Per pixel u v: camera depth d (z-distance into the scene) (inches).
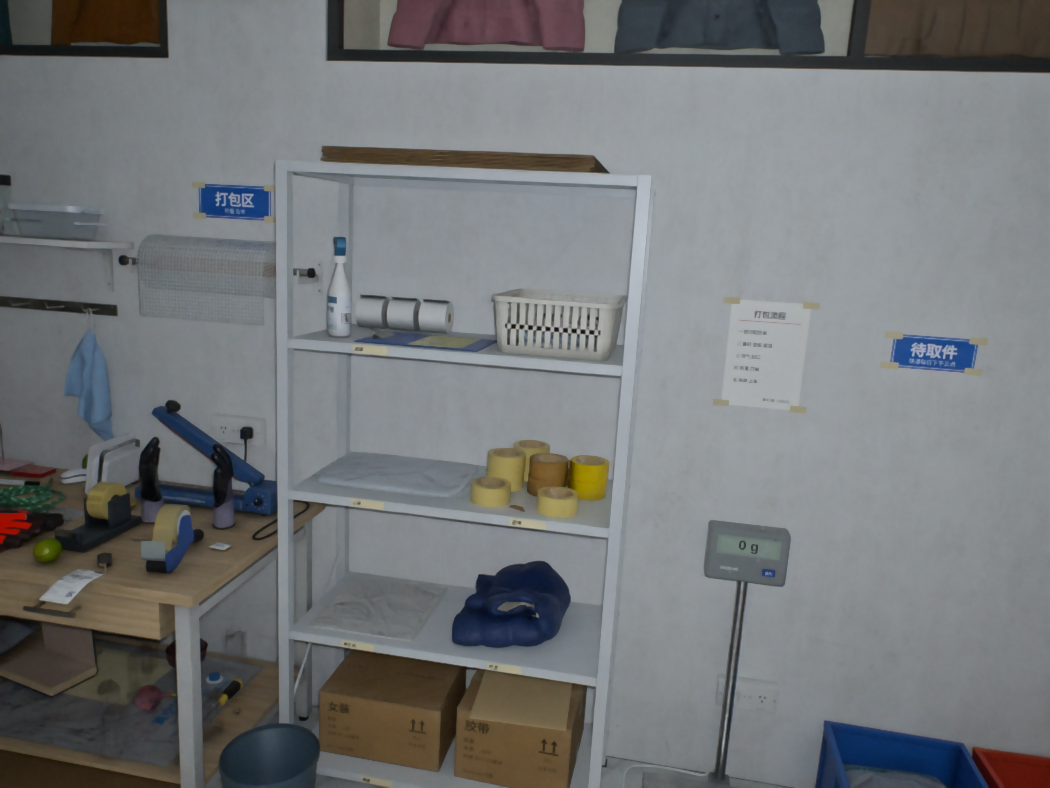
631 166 82.20
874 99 76.75
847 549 85.32
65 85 92.55
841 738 87.62
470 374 89.72
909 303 79.57
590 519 74.77
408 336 80.69
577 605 90.75
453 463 88.33
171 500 90.47
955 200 77.05
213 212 91.90
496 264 86.81
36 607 71.35
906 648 86.10
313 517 92.26
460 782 82.54
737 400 84.52
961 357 79.51
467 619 80.29
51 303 98.12
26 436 102.73
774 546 81.76
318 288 91.10
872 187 78.23
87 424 100.63
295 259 91.15
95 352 95.92
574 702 83.87
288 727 79.55
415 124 85.64
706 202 81.45
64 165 94.49
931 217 77.73
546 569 87.86
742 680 89.49
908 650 86.10
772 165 79.60
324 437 94.65
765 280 81.78
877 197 78.31
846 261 79.96
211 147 90.55
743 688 89.10
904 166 77.34
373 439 93.49
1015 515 81.41
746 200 80.68
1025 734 85.39
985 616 83.87
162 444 99.08
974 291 78.23
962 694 85.88
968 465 81.37
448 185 85.24
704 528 87.89
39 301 98.39
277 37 86.73
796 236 80.41
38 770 86.38
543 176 67.91
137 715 85.68
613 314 70.54
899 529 83.89
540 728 79.97
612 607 74.06
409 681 87.11
